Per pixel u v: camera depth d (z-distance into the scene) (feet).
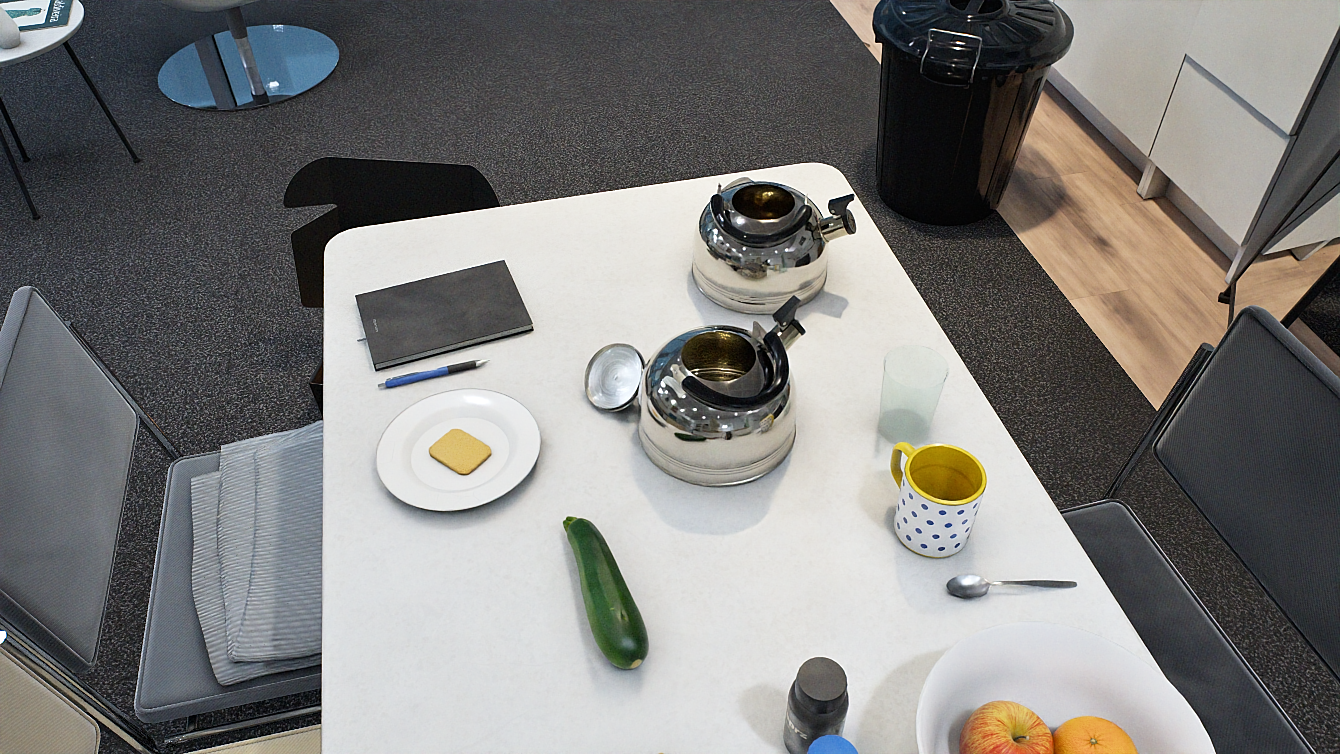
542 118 10.458
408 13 12.199
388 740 3.165
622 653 3.221
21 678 3.479
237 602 4.510
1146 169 9.166
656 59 11.310
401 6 12.335
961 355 7.885
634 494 3.839
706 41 11.592
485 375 4.304
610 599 3.324
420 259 4.871
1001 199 9.133
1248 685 4.279
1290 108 7.361
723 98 10.690
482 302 4.574
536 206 5.165
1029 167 9.697
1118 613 3.447
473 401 4.118
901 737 3.148
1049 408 7.474
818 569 3.589
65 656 3.925
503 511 3.791
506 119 10.454
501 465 3.917
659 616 3.463
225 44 11.620
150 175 9.812
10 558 3.707
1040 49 7.870
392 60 11.377
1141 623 4.490
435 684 3.297
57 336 4.438
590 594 3.368
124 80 11.134
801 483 3.865
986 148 8.430
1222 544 6.601
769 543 3.671
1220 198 8.241
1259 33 7.523
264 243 9.024
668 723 3.191
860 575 3.569
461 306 4.556
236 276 8.700
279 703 5.908
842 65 11.152
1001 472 3.889
